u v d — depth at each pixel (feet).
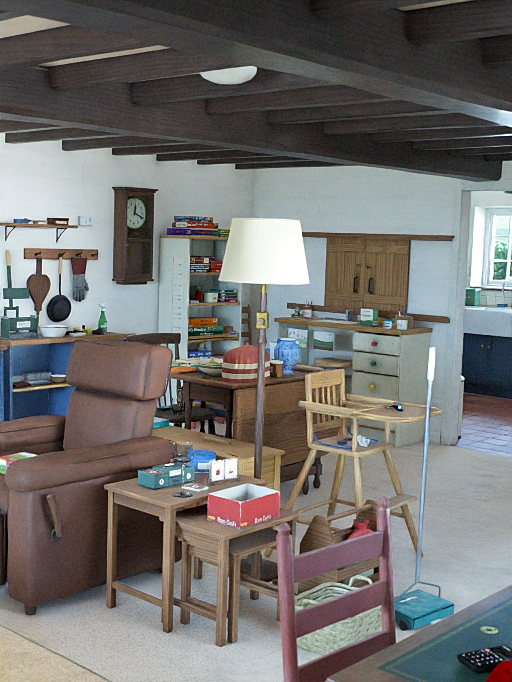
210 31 7.740
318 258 27.219
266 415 18.103
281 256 13.779
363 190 26.064
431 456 23.385
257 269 13.724
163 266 25.983
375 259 25.808
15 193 22.635
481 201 34.690
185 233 25.489
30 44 11.261
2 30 11.209
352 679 5.674
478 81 10.763
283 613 6.889
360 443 15.339
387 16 9.373
